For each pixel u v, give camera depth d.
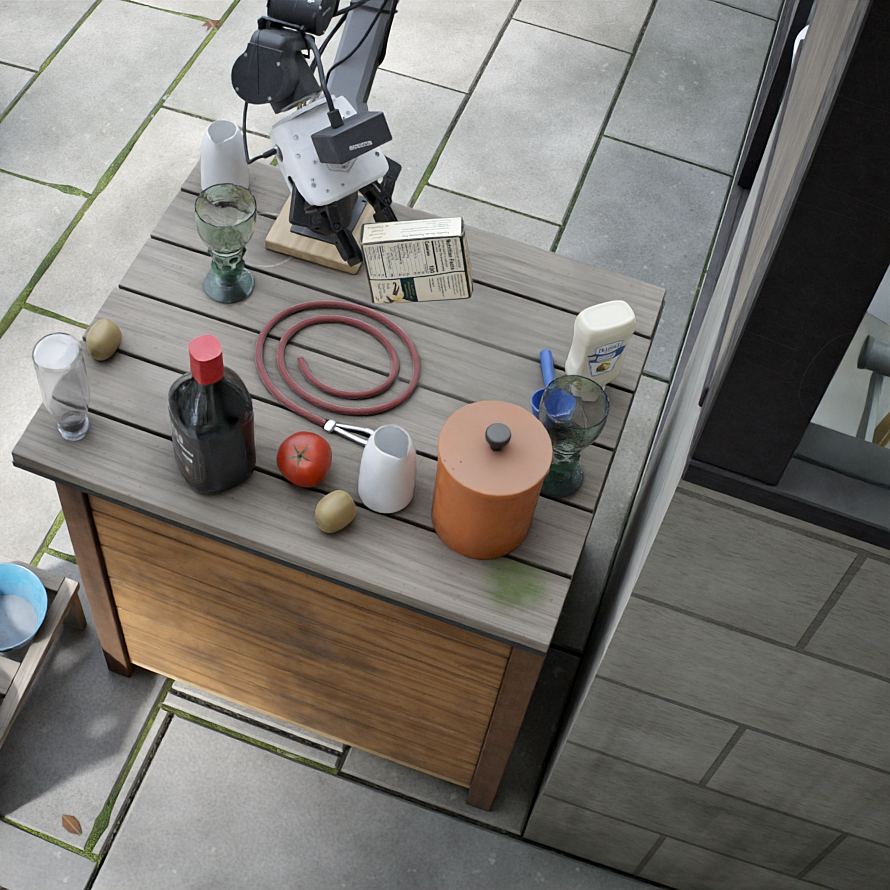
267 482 1.621
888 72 0.805
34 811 2.005
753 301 1.007
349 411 1.678
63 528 2.285
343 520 1.565
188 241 1.820
